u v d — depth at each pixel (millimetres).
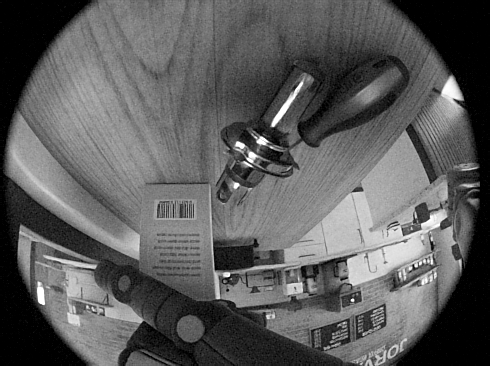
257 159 97
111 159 147
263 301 2544
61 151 126
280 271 2743
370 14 61
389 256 2812
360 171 200
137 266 376
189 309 78
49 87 74
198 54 86
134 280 96
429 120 808
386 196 1060
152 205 176
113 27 61
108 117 110
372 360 1946
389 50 78
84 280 2441
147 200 177
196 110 118
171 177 180
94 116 106
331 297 2319
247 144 99
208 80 100
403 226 2434
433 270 2444
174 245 163
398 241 2513
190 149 150
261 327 74
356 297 2080
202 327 70
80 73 77
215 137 141
